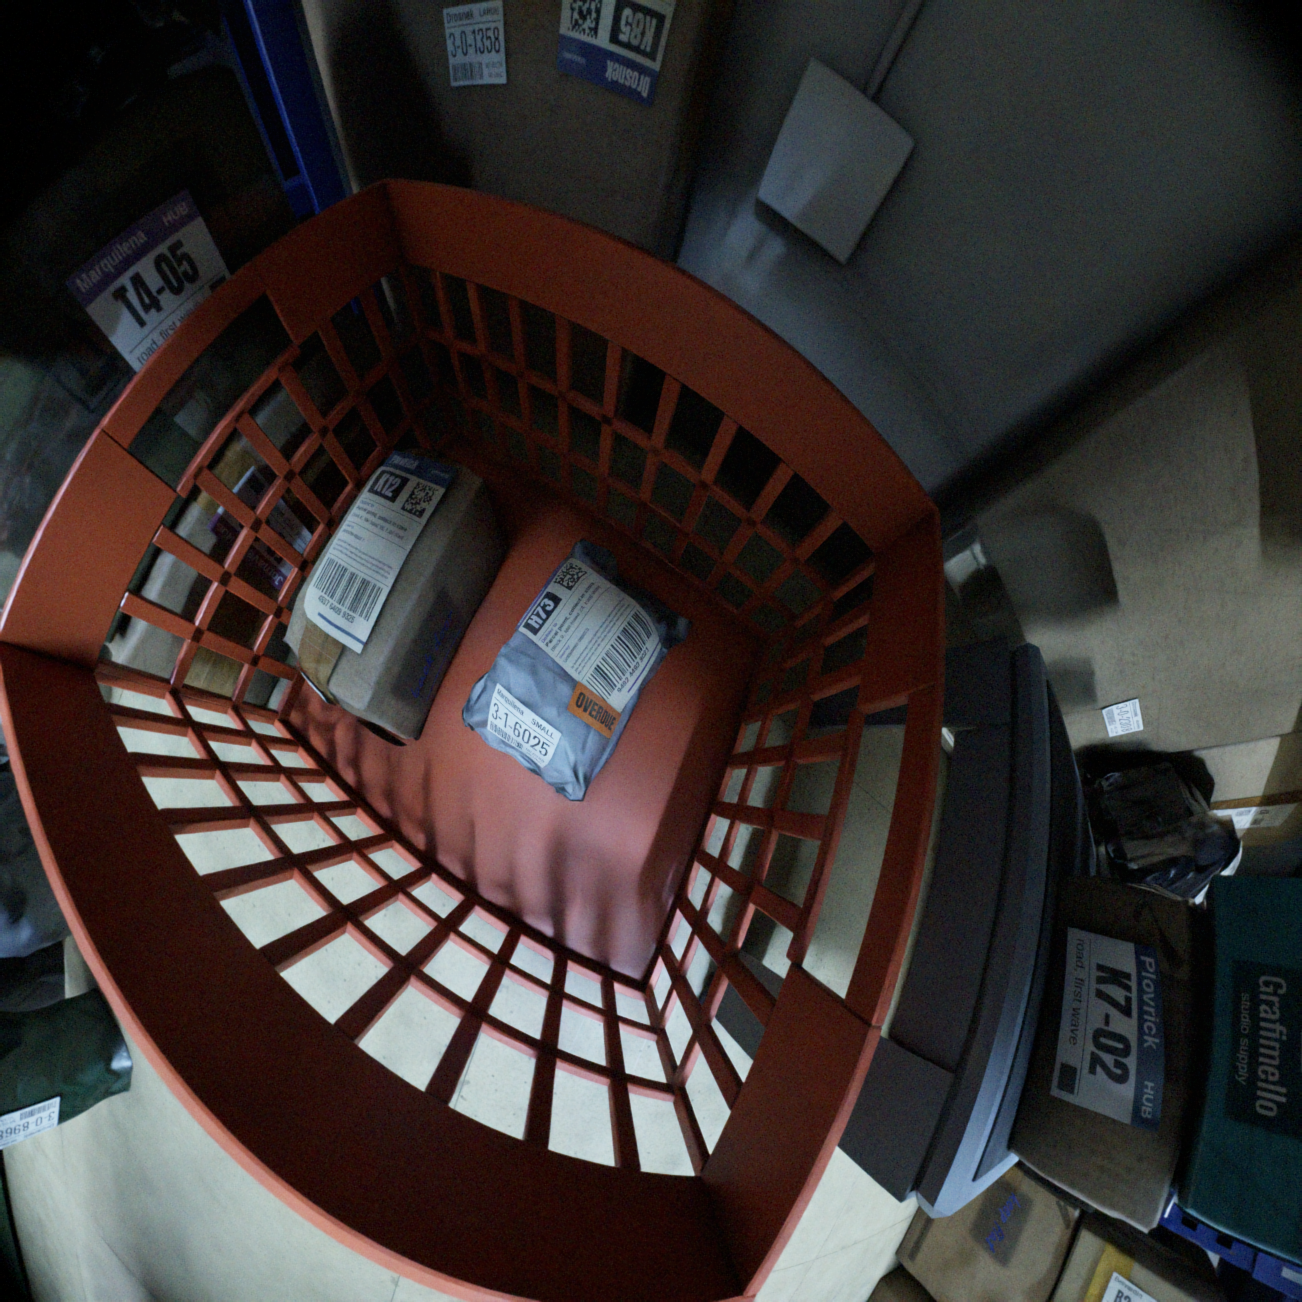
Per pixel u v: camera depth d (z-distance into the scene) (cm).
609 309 11.2
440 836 18.9
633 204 11.3
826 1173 23.8
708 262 17.0
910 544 13.2
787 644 24.3
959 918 11.0
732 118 8.2
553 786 21.7
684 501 30.9
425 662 17.0
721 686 28.2
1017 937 8.1
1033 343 9.5
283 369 6.3
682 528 22.8
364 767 17.3
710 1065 11.2
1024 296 8.1
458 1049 8.1
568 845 22.1
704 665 27.9
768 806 28.6
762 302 18.2
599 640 21.1
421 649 16.1
